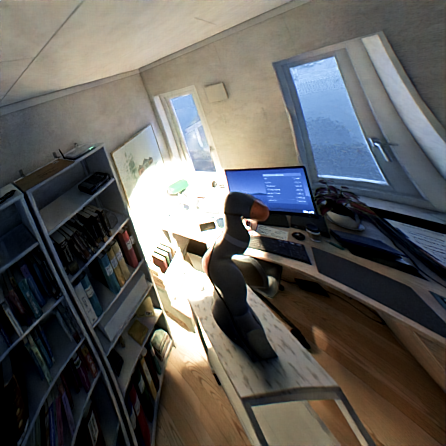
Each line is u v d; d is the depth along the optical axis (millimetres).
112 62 990
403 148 848
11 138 1078
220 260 782
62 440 585
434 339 622
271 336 666
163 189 1869
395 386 830
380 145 870
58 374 625
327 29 866
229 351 667
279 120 1195
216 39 1412
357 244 815
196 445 803
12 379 542
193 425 833
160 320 1137
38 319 656
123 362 871
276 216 1163
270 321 700
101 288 993
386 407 803
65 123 1336
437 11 677
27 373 652
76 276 813
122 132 1688
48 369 627
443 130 727
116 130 1645
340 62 935
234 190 1339
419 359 813
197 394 889
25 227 905
